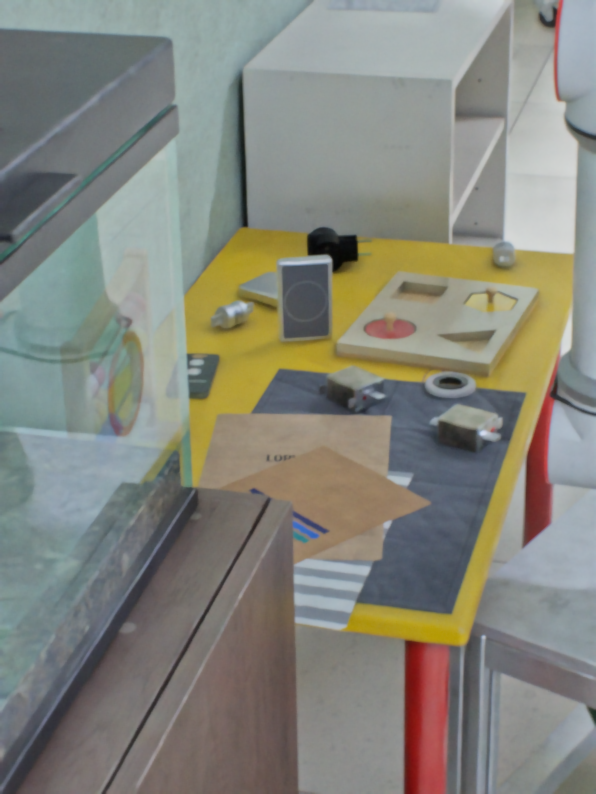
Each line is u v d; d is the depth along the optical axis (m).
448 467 1.866
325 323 2.161
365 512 1.776
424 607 1.623
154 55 1.198
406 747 1.710
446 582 1.661
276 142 2.515
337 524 1.755
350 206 2.528
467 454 1.891
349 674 2.426
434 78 2.415
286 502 1.407
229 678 1.274
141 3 2.107
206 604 1.271
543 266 2.375
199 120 2.369
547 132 4.596
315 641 2.500
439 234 2.512
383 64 2.483
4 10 1.733
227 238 2.551
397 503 1.793
